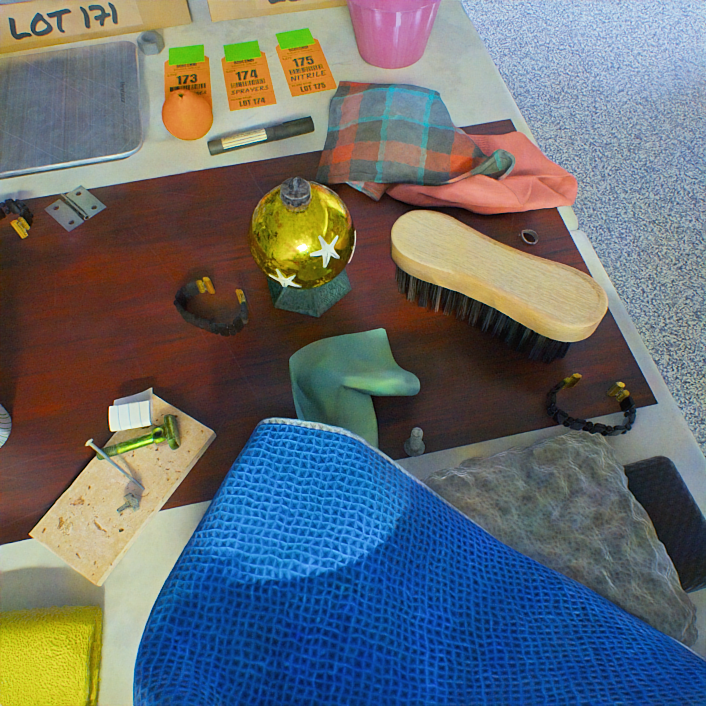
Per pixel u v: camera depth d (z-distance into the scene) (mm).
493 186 649
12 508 508
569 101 1860
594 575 430
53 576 481
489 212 652
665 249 1565
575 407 544
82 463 526
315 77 784
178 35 837
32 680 424
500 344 578
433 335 585
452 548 391
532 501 458
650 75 1914
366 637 338
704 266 1535
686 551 460
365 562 355
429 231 543
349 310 601
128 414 526
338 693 319
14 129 711
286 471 376
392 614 349
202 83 782
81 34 826
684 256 1552
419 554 375
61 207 676
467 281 521
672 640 351
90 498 500
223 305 607
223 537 361
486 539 414
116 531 486
